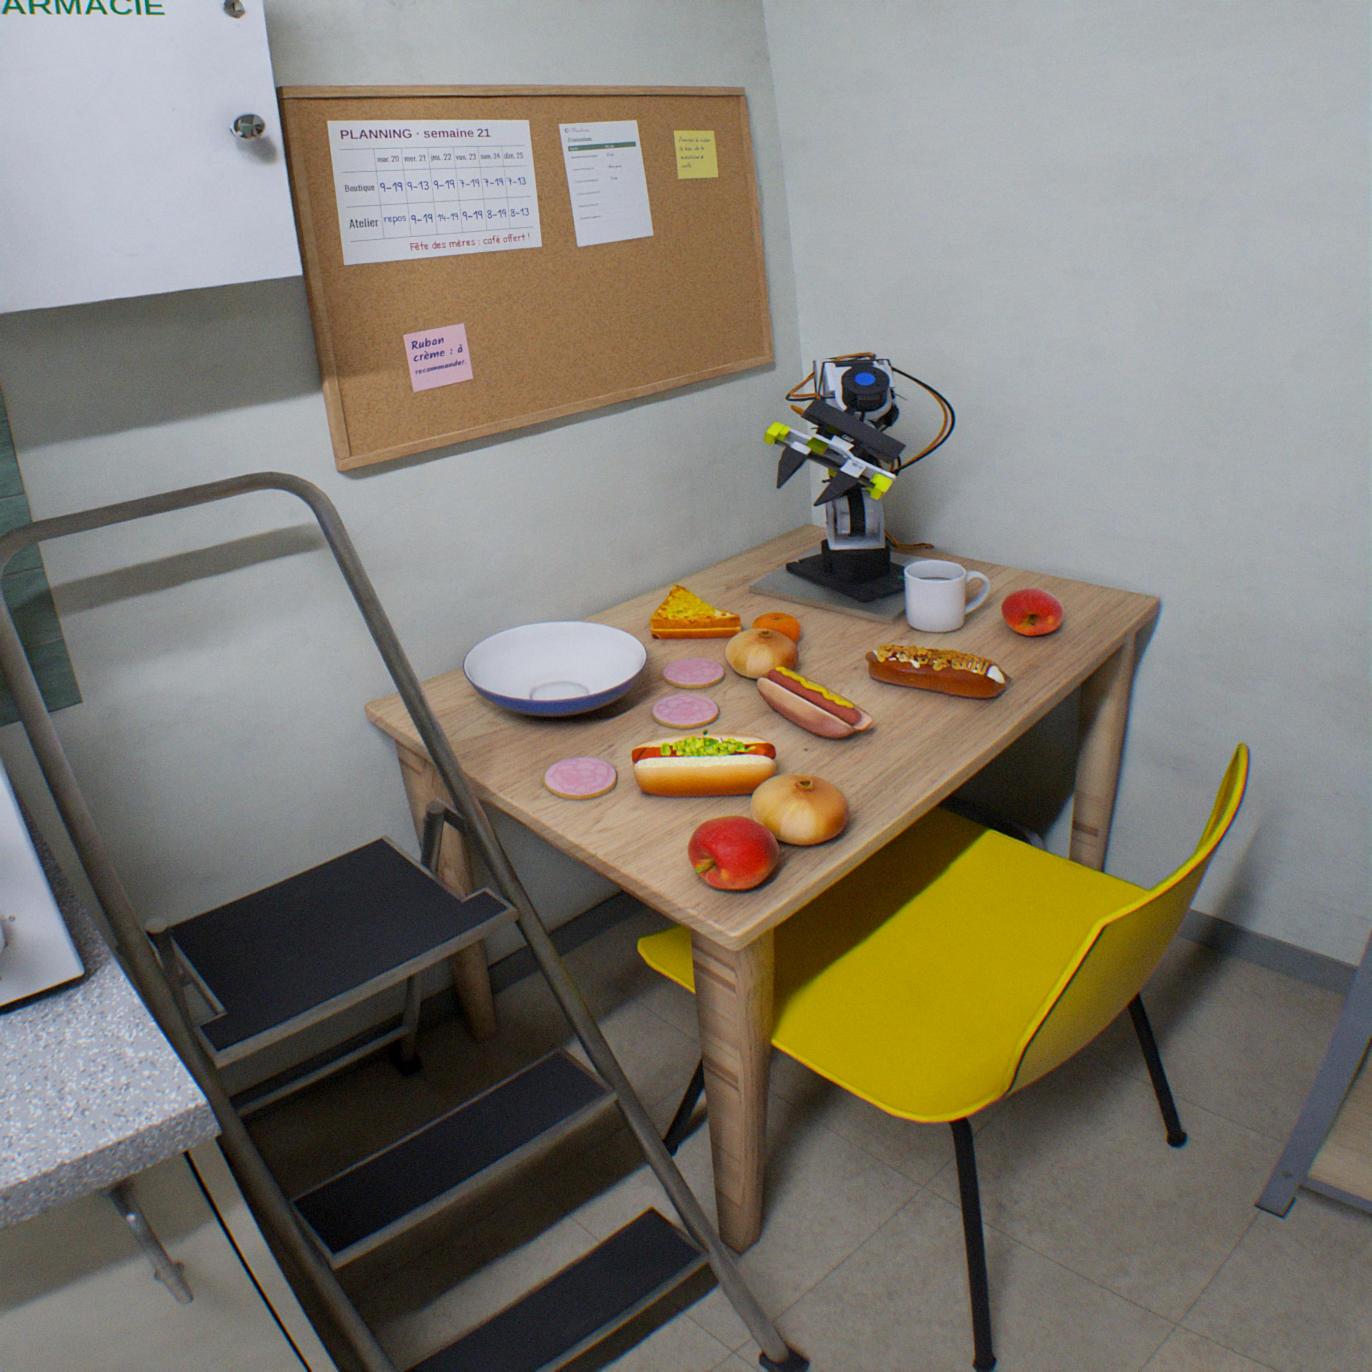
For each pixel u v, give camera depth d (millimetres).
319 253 1160
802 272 1688
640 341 1469
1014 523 1451
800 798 843
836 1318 756
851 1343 720
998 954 923
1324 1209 751
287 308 1154
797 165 1653
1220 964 1201
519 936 1399
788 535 1685
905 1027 835
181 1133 443
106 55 873
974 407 1476
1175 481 1248
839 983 912
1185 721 1267
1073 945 909
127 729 1048
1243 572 1188
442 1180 713
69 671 1008
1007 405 1432
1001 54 1336
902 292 1542
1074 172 1290
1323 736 1115
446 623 1300
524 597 1377
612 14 1437
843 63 1542
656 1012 1298
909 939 971
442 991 1312
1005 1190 895
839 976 924
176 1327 470
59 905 635
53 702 997
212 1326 486
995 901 1004
